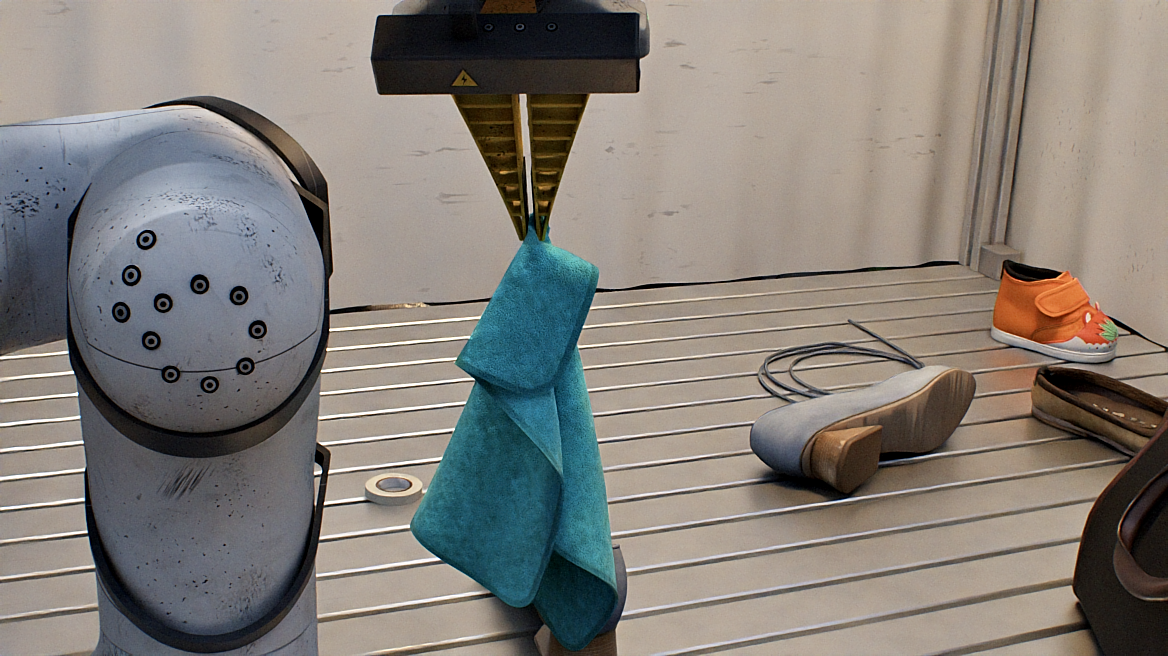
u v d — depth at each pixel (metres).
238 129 0.727
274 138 0.729
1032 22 1.890
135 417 0.637
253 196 0.624
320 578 1.126
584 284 0.852
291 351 0.620
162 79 1.548
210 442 0.644
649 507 1.260
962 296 1.859
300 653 0.759
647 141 1.780
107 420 0.653
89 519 0.724
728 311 1.760
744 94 1.802
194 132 0.691
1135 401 1.471
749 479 1.322
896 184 1.931
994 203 1.951
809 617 1.099
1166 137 1.687
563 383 0.883
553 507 0.886
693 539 1.209
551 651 1.004
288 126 1.609
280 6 1.565
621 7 0.755
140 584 0.712
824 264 1.930
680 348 1.633
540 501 0.898
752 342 1.662
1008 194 1.943
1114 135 1.766
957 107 1.936
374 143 1.662
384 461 1.322
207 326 0.594
